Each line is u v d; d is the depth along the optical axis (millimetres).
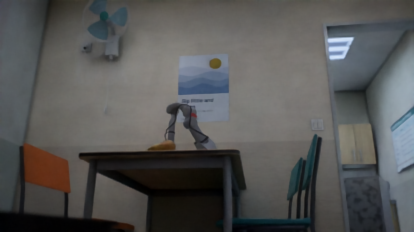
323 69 2992
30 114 3193
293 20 3175
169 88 3109
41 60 3364
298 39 3110
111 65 3254
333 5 3175
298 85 2974
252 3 3284
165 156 1720
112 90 3171
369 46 4711
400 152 4629
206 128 2951
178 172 2099
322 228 2598
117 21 3095
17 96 3041
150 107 3073
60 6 3541
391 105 4915
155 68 3189
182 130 2971
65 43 3393
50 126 3131
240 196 2741
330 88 2923
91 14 3465
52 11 3533
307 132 2837
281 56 3077
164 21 3338
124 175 2186
